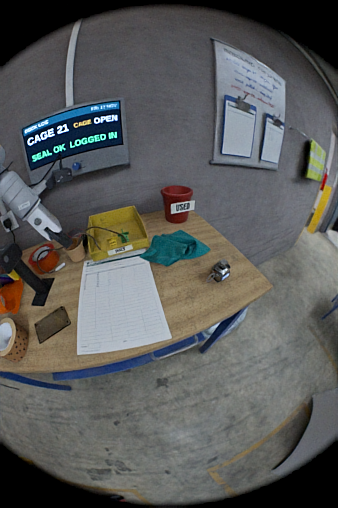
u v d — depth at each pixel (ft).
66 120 0.923
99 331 0.936
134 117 1.294
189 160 1.928
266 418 1.600
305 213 4.732
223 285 1.231
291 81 0.921
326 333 2.816
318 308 3.607
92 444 1.208
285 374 2.380
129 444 1.417
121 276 1.324
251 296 1.128
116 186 1.809
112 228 1.911
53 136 0.972
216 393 2.432
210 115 1.517
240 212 3.052
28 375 2.185
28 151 0.918
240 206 2.932
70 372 2.250
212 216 2.816
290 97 1.284
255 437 1.247
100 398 2.290
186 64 0.866
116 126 1.204
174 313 1.059
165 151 1.730
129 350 0.851
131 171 1.756
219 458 0.981
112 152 1.393
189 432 1.721
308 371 2.171
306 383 1.920
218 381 2.657
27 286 1.187
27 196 0.779
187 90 1.185
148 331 0.954
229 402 2.202
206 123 1.596
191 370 2.934
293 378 2.206
